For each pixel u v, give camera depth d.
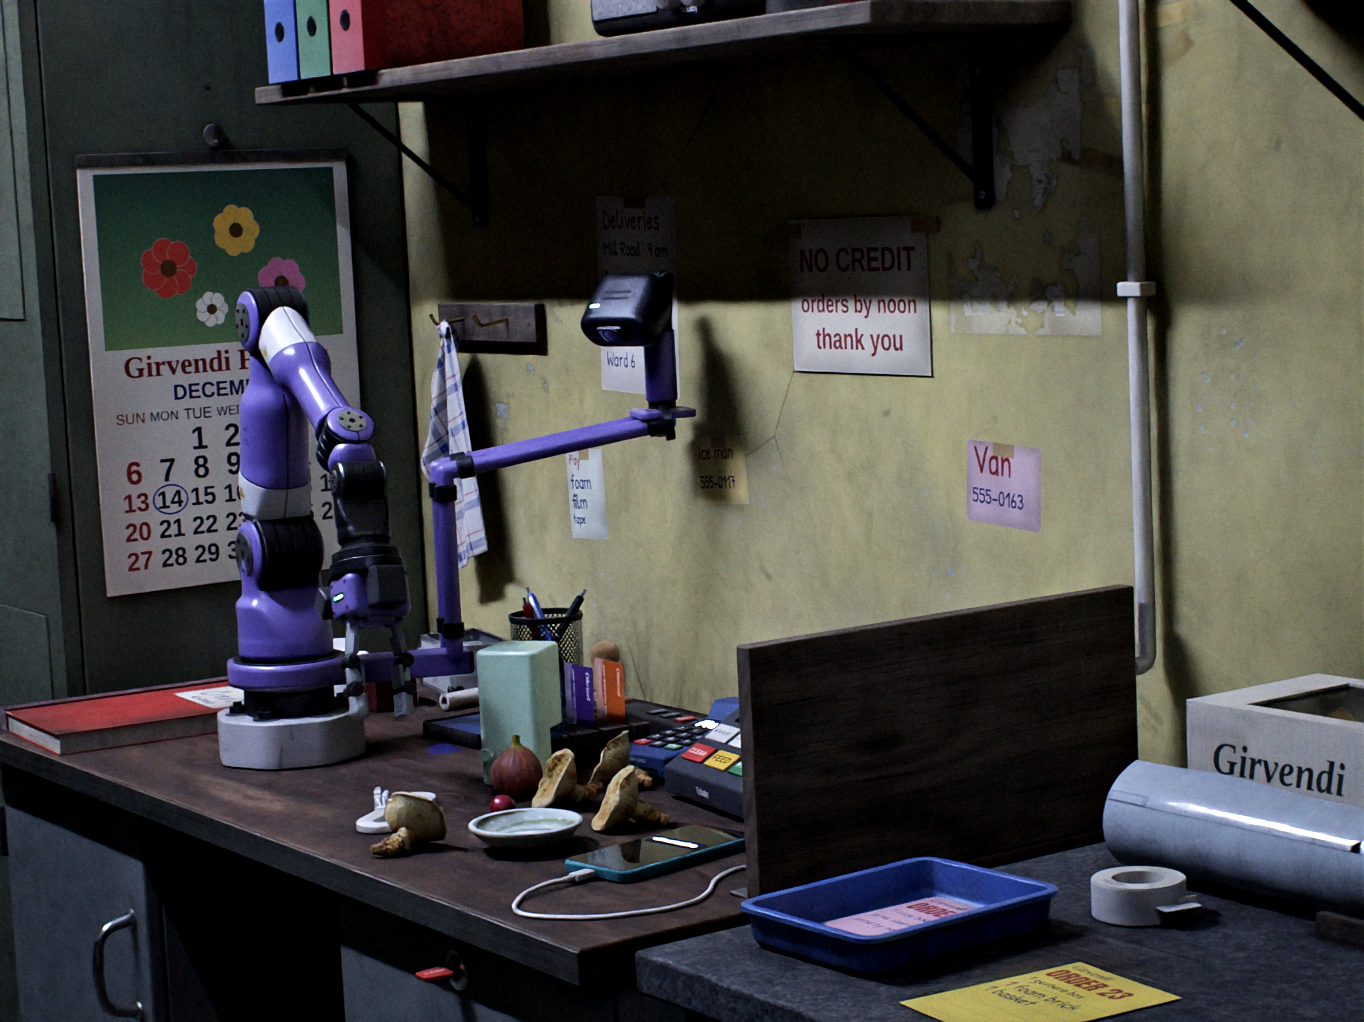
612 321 2.710
